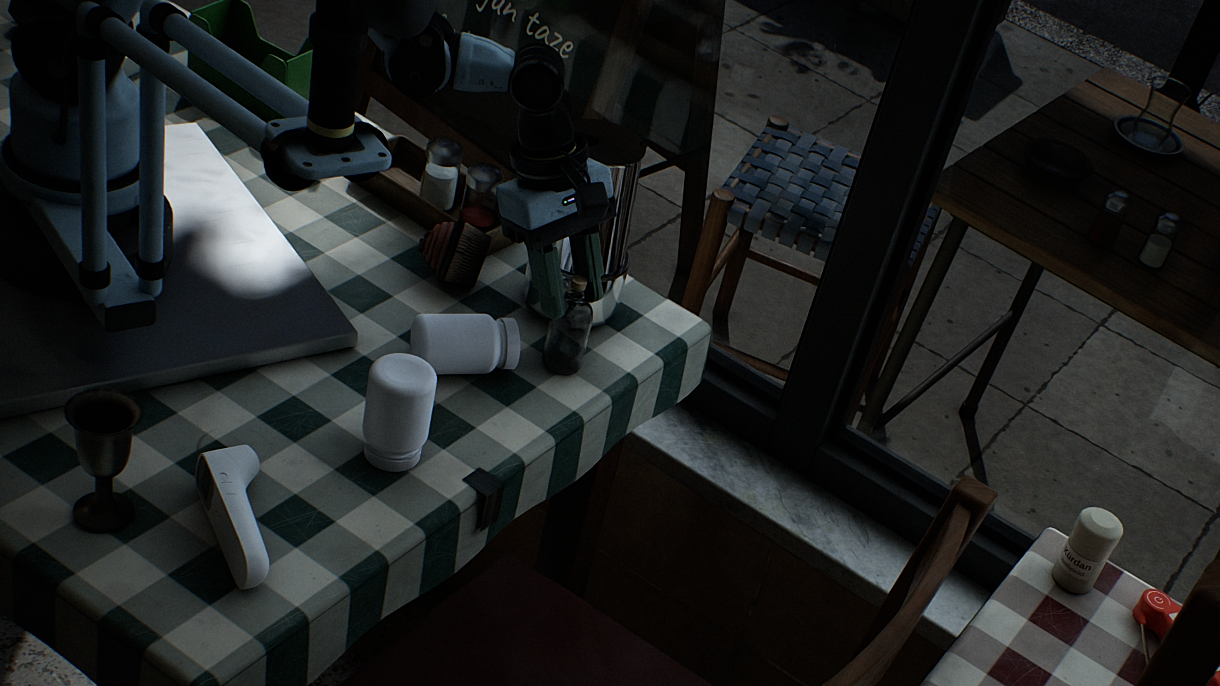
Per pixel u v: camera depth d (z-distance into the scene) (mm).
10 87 1362
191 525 1290
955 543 1355
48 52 1318
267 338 1456
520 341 1575
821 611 1964
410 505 1366
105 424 1244
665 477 2006
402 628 2264
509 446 1454
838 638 1969
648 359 1604
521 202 1406
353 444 1406
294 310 1496
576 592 1884
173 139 1656
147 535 1271
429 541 1359
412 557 1347
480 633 1674
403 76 1340
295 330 1474
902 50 1600
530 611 1714
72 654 1244
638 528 2073
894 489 1861
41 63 1324
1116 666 1432
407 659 1624
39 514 1261
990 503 1394
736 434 1945
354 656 2206
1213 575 807
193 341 1429
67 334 1396
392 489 1375
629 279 1702
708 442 1922
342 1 941
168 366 1396
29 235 1408
